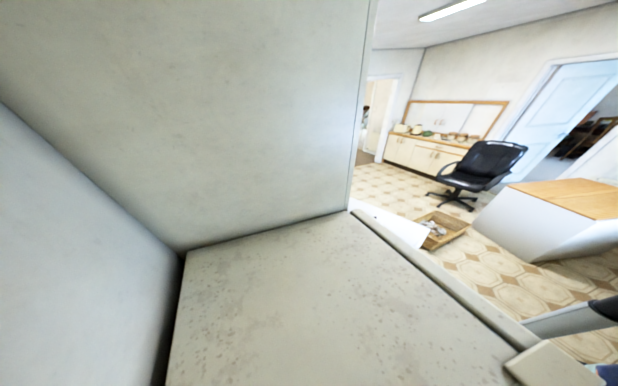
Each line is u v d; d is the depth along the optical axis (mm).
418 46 2762
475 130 2691
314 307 371
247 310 376
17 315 186
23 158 246
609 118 3032
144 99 290
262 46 293
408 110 3520
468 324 325
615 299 354
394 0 1167
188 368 301
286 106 365
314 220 619
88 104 273
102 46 241
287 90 346
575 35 1741
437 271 424
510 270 1696
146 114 303
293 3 272
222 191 448
